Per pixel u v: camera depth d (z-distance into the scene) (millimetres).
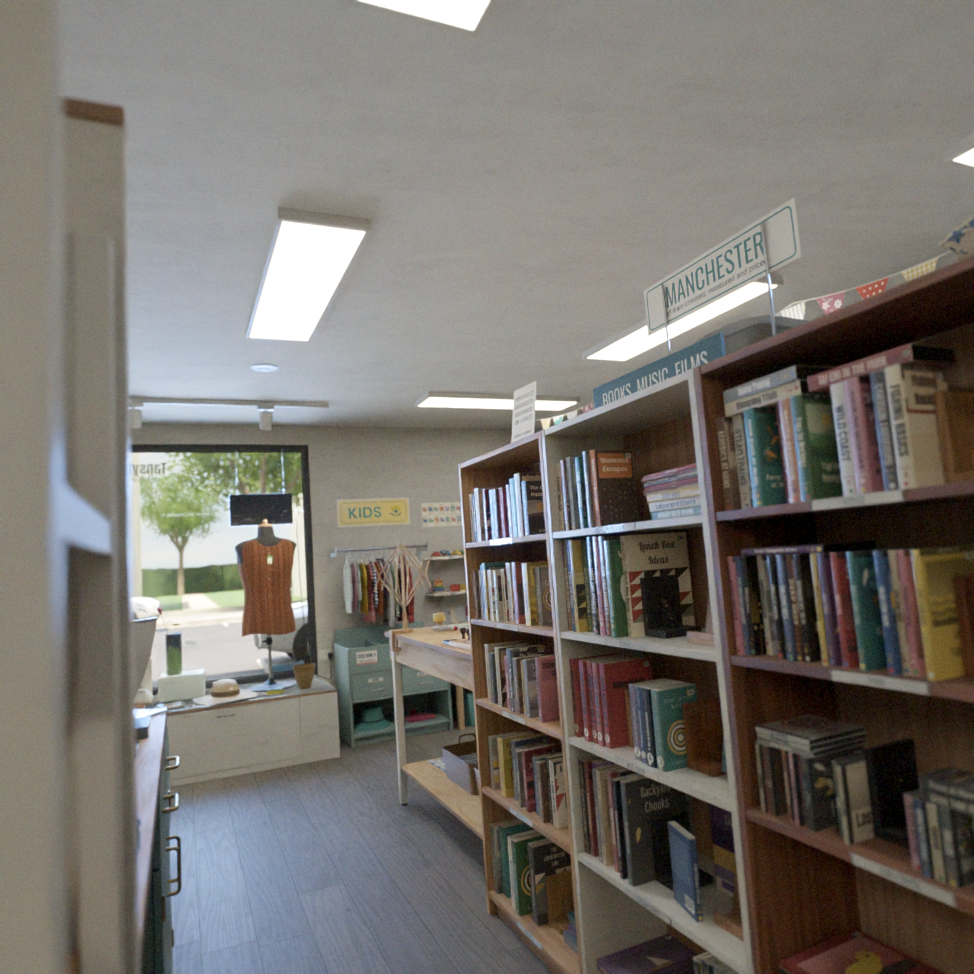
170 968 1861
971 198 2428
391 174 2035
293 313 2990
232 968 2221
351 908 2563
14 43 374
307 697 4599
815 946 1326
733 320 3610
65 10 1367
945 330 1211
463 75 1637
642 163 2068
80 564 664
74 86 1580
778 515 1282
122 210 773
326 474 5534
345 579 5300
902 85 1781
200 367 3784
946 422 1035
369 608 5282
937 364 1057
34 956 329
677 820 1732
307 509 5469
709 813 1804
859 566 1119
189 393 4302
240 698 4453
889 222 2577
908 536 1294
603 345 3808
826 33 1577
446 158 1973
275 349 3567
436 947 2265
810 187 2278
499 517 2370
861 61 1679
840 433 1137
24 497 351
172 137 1791
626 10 1471
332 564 5465
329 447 5570
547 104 1765
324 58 1550
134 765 728
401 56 1561
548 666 2134
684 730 1593
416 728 5096
